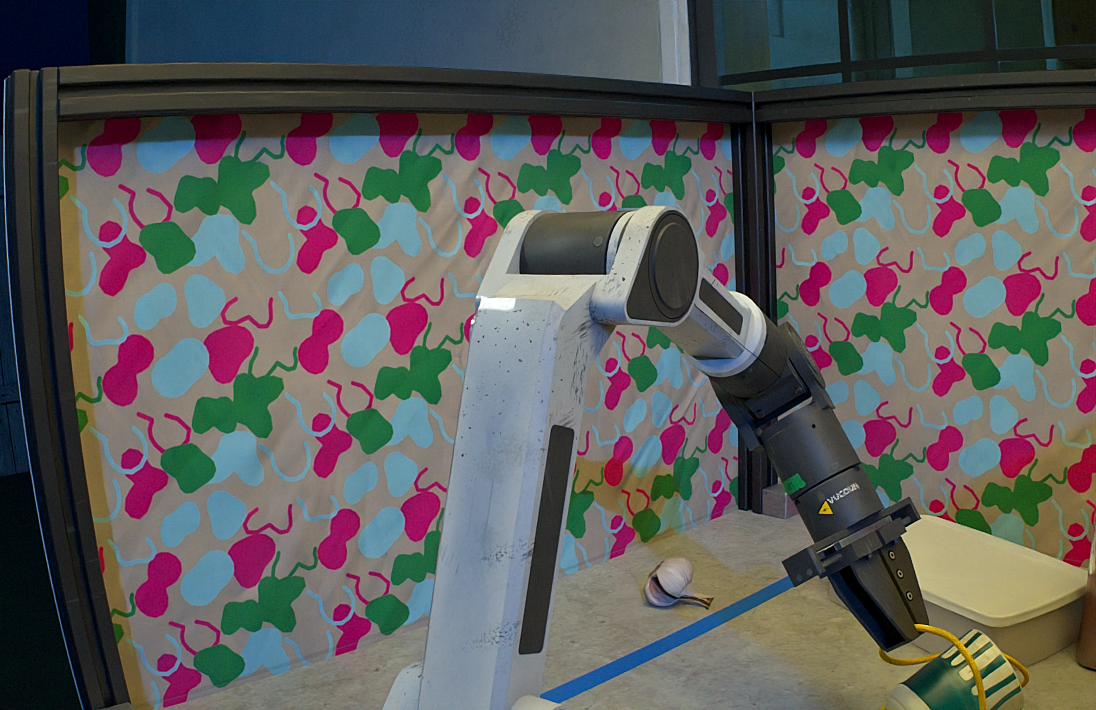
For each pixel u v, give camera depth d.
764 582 1.088
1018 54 1.074
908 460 1.193
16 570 3.349
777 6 1.321
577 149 1.103
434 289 0.988
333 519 0.927
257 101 0.798
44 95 0.668
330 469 0.922
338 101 0.852
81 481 0.717
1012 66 1.083
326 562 0.924
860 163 1.190
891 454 1.210
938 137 1.106
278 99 0.811
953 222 1.108
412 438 0.983
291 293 0.881
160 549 0.806
